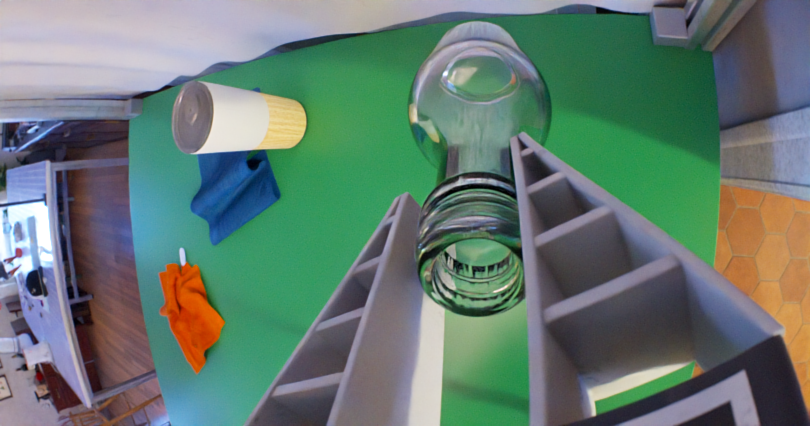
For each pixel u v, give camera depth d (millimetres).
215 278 735
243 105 474
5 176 2338
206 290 754
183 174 750
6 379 2312
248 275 689
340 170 580
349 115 564
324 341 83
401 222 99
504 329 501
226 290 724
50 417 2774
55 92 611
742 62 426
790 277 901
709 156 367
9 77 408
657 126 394
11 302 2518
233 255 702
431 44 501
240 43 560
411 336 82
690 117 373
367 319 73
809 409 815
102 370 3339
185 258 770
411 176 534
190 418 882
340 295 88
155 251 835
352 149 568
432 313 93
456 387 539
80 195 3001
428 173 524
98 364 3378
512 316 495
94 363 3149
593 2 396
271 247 656
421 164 526
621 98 409
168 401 927
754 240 974
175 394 897
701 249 382
